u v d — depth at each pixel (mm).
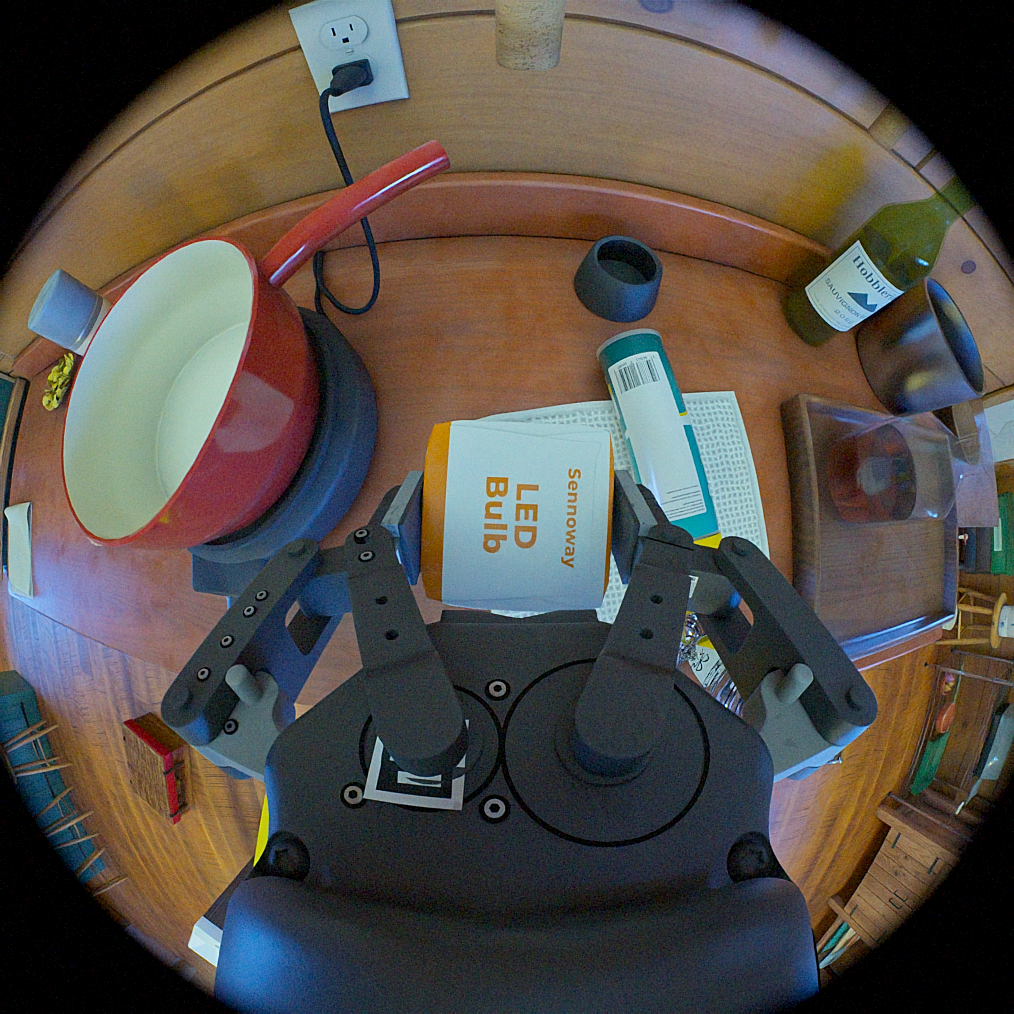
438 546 115
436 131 202
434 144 133
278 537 231
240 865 1036
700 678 187
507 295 317
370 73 125
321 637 88
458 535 115
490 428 116
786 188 205
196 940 383
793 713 53
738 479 303
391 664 54
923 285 187
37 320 95
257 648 64
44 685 1050
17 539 281
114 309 138
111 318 140
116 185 121
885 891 631
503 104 177
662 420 249
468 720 51
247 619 66
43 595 281
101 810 990
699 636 229
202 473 134
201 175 174
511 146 223
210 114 112
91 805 984
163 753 925
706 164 211
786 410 301
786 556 302
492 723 52
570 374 311
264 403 155
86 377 141
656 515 108
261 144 170
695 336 317
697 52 97
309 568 84
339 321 313
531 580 114
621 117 180
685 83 131
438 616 295
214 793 1073
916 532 299
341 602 92
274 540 231
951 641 1044
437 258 319
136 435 203
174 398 227
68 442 133
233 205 230
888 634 281
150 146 107
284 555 85
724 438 305
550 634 67
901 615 291
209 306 203
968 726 850
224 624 64
